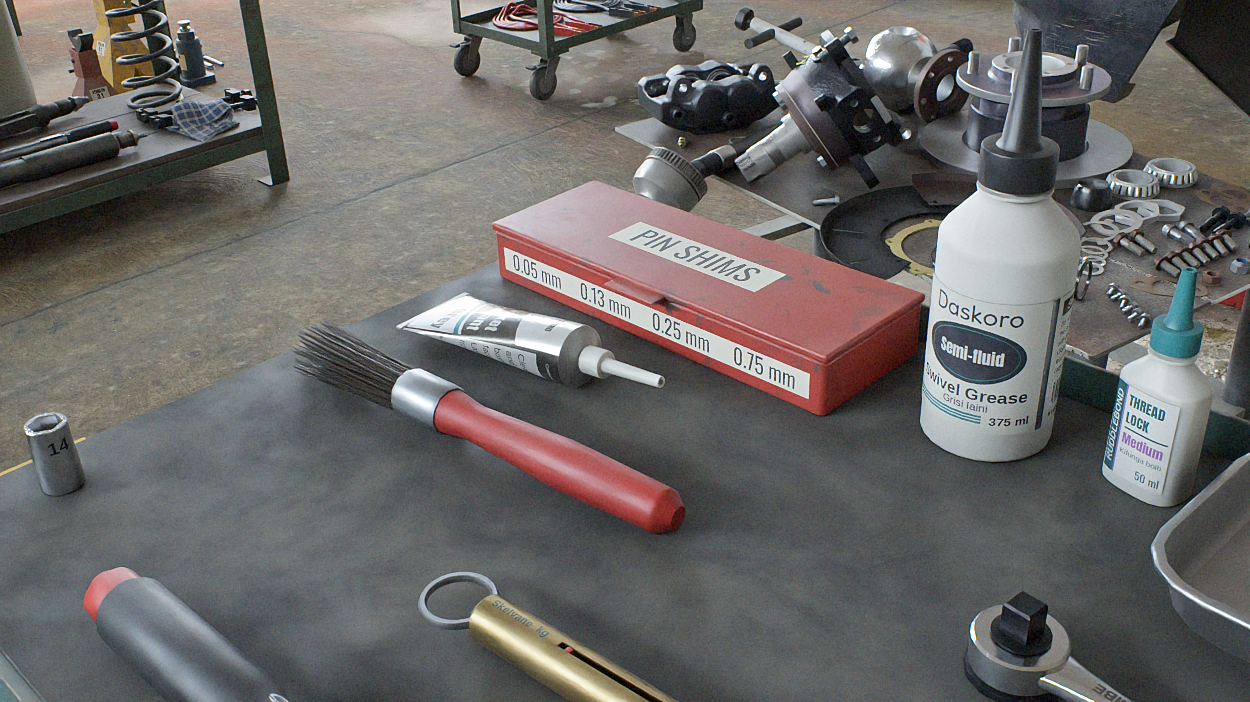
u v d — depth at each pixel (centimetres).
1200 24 250.5
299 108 383.8
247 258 292.8
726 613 56.4
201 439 70.1
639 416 70.6
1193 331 58.5
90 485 66.6
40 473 65.3
